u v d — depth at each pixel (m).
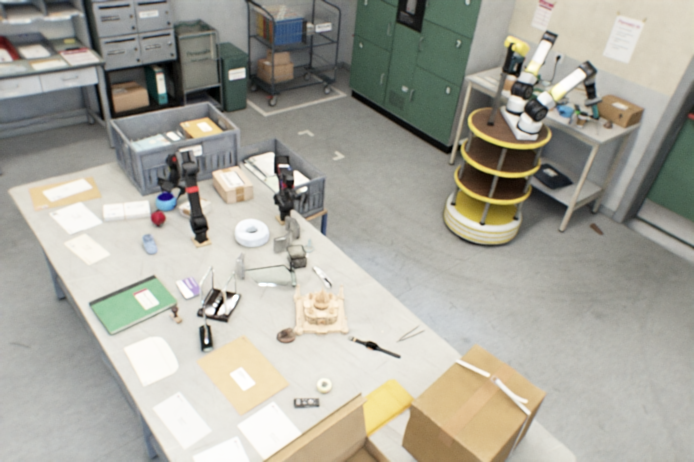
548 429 3.114
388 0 5.330
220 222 3.003
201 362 2.270
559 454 2.107
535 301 3.921
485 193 4.129
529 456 2.088
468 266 4.149
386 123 5.865
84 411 2.926
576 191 4.377
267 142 3.966
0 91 4.147
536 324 3.745
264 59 5.949
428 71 5.240
